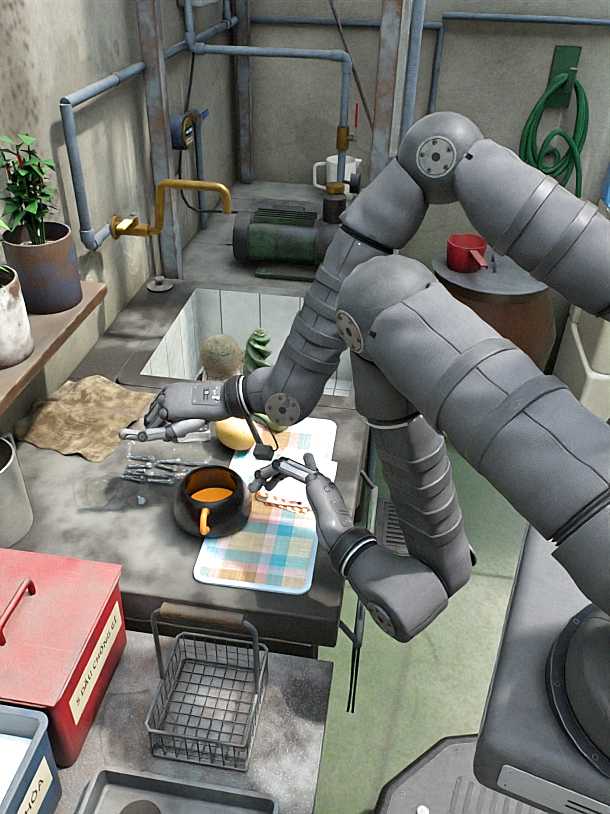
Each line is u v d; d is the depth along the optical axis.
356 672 1.089
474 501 2.252
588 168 2.351
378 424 0.723
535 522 0.497
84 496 1.081
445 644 1.805
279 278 1.833
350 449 1.191
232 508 0.988
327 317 0.833
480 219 0.747
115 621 0.852
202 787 0.749
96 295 1.147
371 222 0.784
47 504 1.065
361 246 0.798
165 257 1.745
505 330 2.185
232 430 1.139
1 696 0.704
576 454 0.474
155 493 1.090
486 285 2.171
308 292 0.847
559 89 2.223
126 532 1.020
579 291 0.736
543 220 0.720
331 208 1.743
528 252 0.739
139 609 0.952
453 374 0.530
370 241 0.797
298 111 2.394
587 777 0.548
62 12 1.200
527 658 0.631
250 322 1.728
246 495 1.016
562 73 2.150
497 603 1.917
